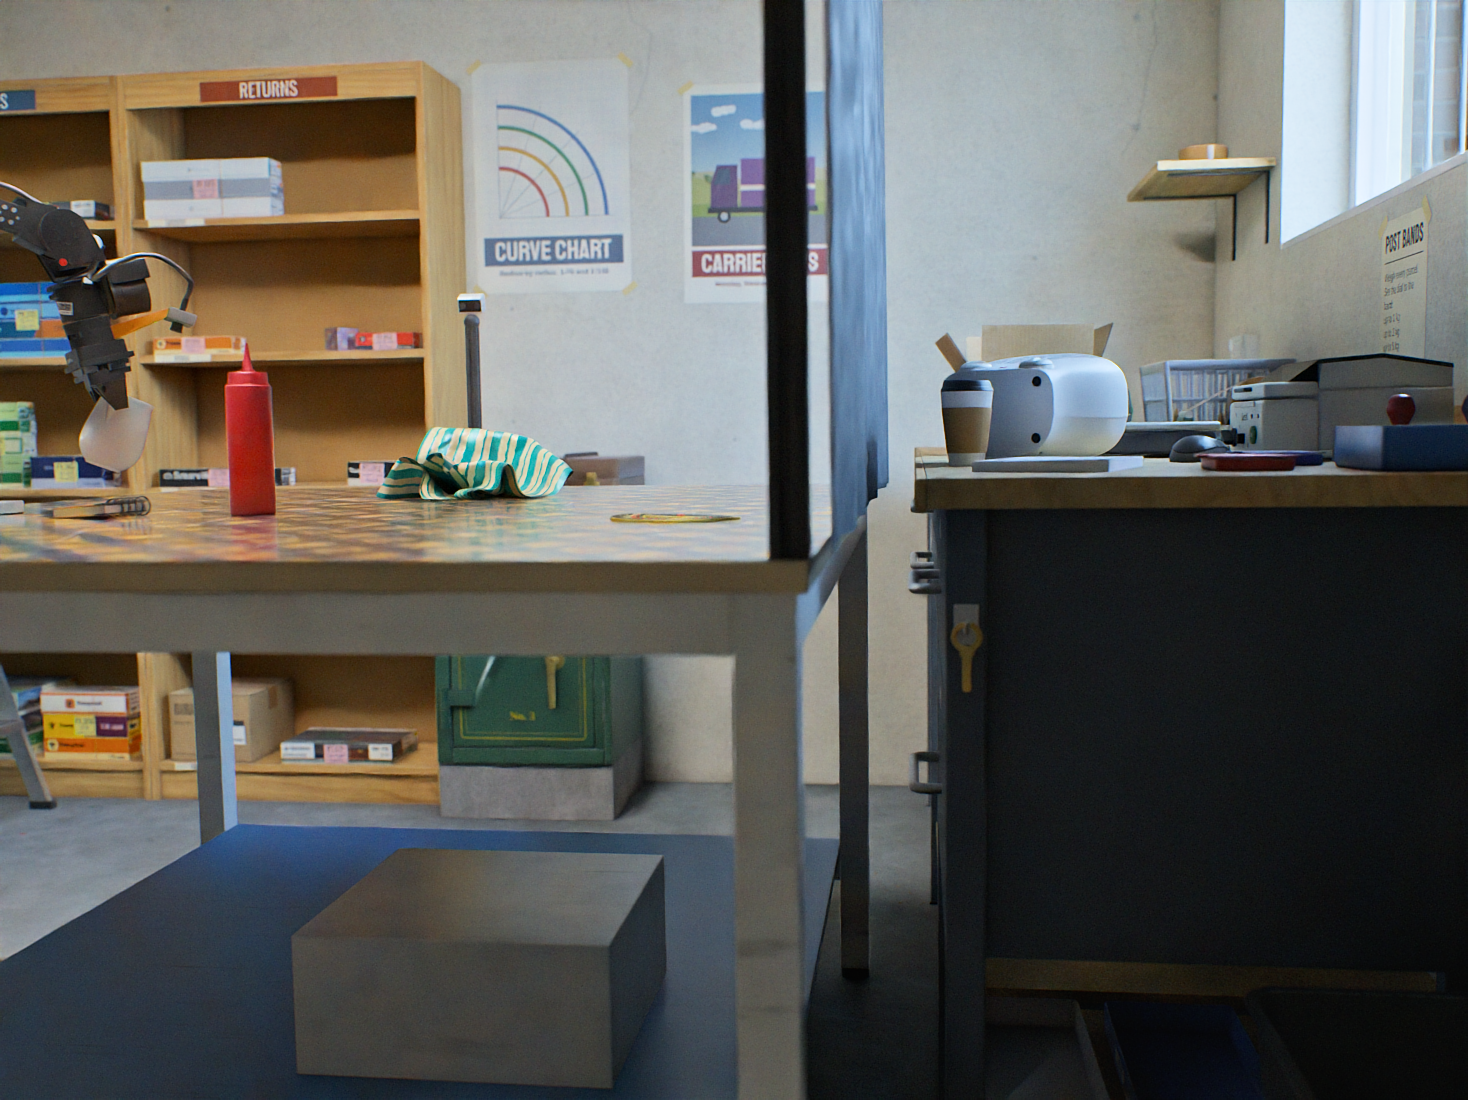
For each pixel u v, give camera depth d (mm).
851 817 2451
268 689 3826
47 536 1409
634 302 3793
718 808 3607
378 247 3858
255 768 3727
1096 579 1439
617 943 1589
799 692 1084
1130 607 1437
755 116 3709
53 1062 1648
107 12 3901
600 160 3769
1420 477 1344
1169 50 3570
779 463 1041
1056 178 3631
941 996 1967
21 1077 1610
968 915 1445
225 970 1924
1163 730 1444
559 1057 1566
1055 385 1815
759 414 3778
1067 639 1448
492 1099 1541
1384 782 1421
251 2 3849
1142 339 3640
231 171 3606
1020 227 3652
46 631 1138
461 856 1881
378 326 3878
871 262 1861
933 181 3669
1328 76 2912
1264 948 1451
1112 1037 1767
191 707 3749
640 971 1718
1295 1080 1159
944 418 1792
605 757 3483
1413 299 2167
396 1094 1556
